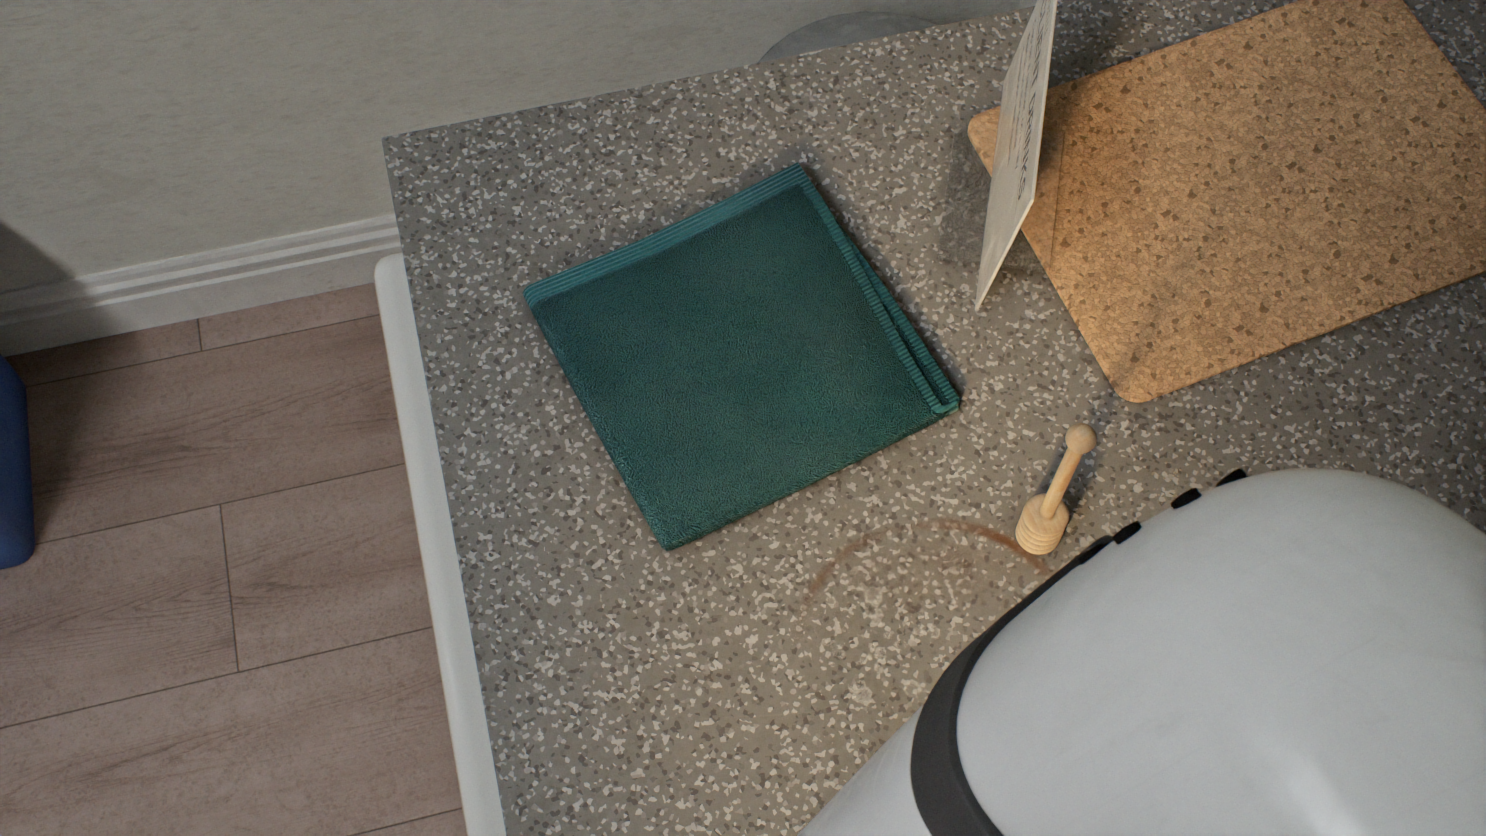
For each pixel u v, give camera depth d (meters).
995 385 0.753
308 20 1.466
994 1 1.681
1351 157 0.803
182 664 1.645
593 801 0.669
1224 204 0.792
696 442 0.729
